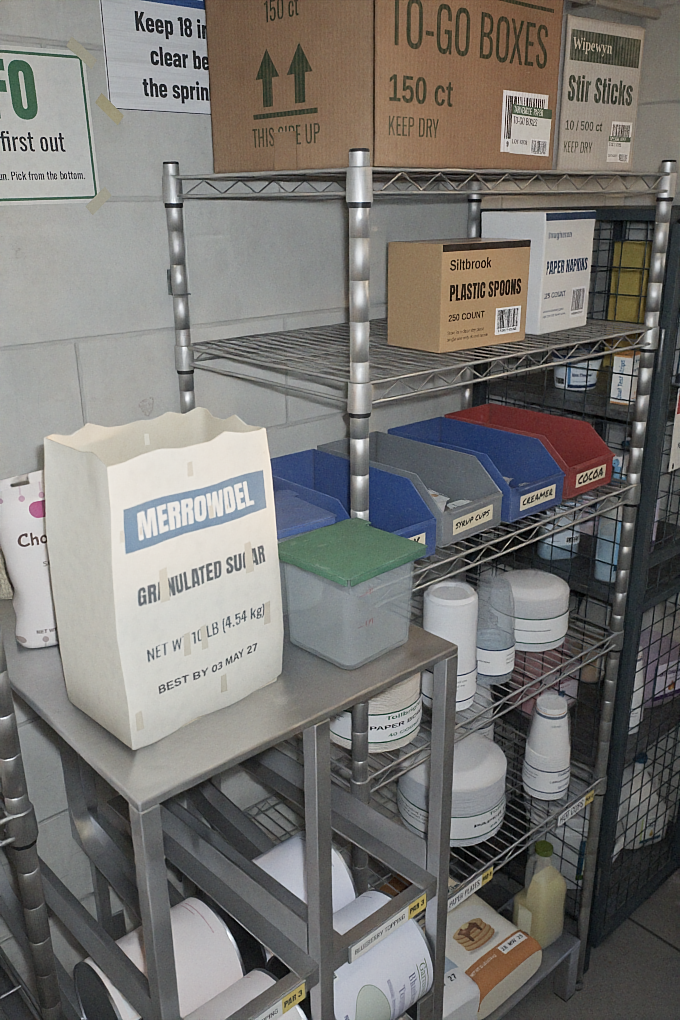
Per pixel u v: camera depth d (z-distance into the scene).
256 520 0.901
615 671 1.823
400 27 1.070
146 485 0.799
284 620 1.127
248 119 1.241
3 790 0.938
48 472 0.849
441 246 1.275
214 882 1.184
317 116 1.143
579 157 1.399
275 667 0.976
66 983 1.277
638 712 2.085
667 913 2.352
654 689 1.991
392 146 1.109
